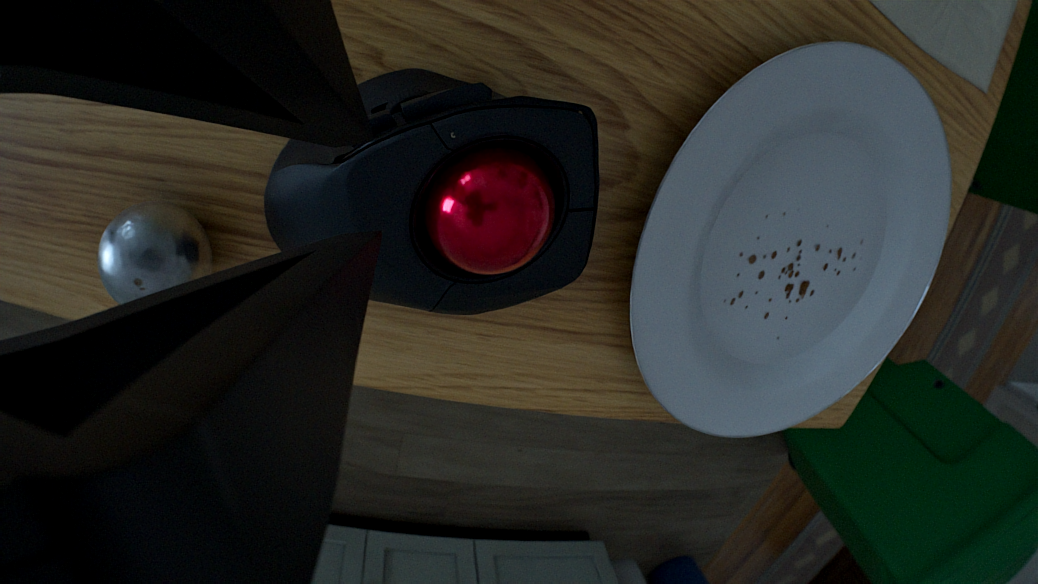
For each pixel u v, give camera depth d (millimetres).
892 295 214
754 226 190
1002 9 166
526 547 1252
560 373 208
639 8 148
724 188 170
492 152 127
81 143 128
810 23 159
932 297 1346
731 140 158
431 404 1118
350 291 60
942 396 917
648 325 184
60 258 143
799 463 1207
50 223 136
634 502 1442
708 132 154
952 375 1612
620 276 192
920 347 1452
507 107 121
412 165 118
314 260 64
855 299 222
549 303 192
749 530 1722
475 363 198
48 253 140
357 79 143
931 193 188
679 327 190
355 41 138
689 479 1447
